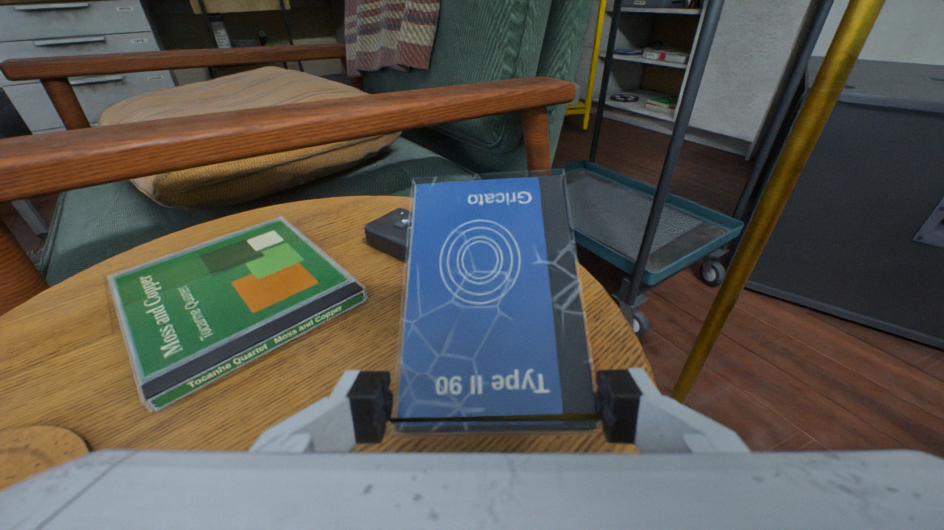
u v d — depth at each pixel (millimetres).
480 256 158
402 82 840
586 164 1348
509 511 69
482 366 137
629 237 985
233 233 332
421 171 651
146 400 196
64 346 227
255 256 286
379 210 363
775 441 715
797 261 970
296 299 245
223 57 850
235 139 337
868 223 851
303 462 81
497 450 172
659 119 2230
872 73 932
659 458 80
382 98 440
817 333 936
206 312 236
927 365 850
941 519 64
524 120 589
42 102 1527
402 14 766
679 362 872
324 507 71
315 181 632
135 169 304
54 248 503
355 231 332
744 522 65
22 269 306
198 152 325
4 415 189
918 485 70
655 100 2236
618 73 2554
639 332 909
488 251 159
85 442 173
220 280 263
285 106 399
